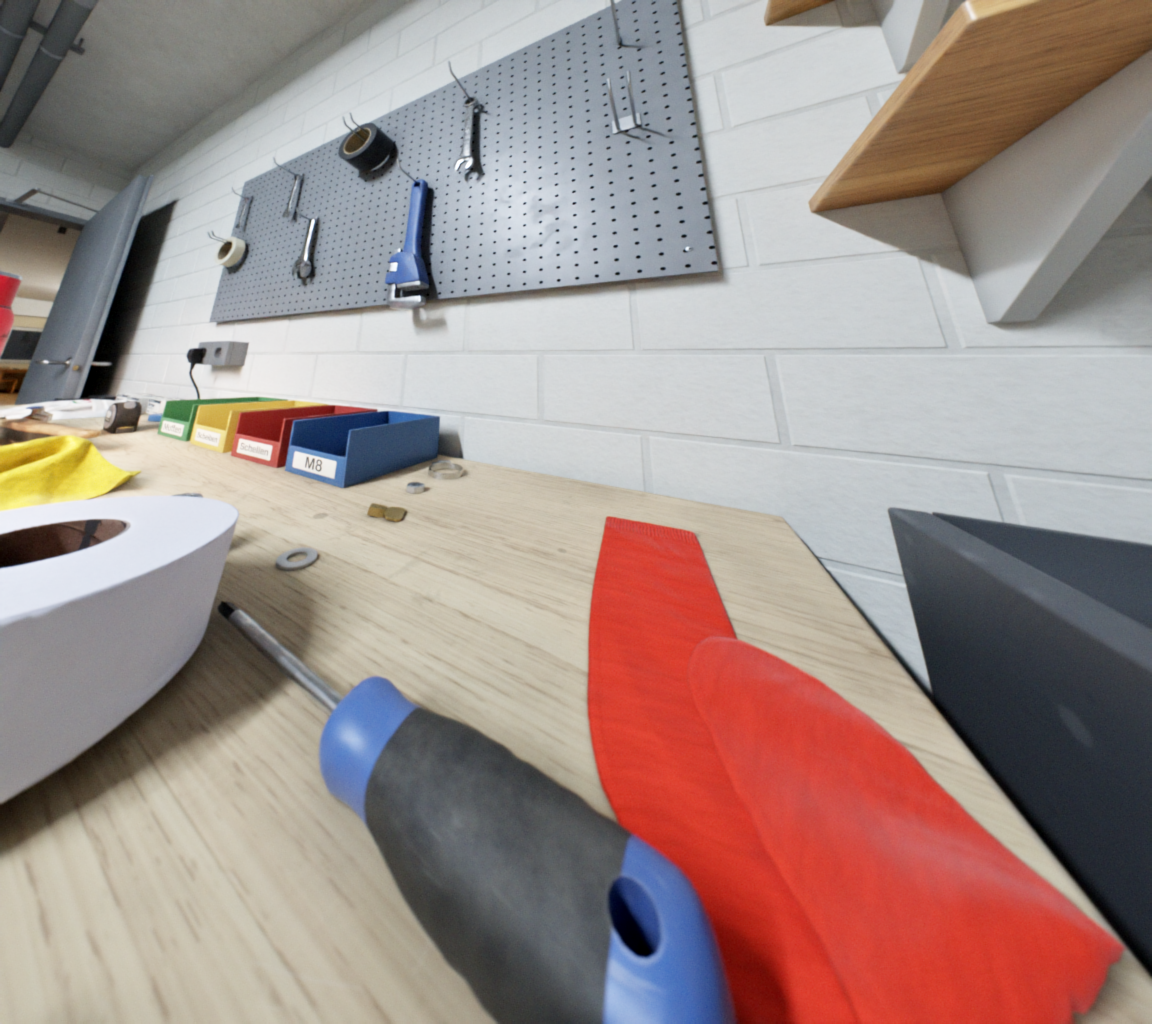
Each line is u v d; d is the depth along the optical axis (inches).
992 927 2.82
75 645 4.02
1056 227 9.24
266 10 42.90
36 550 6.12
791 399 13.49
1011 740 6.83
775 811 3.71
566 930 2.46
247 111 51.98
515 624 6.61
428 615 6.79
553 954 2.39
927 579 8.78
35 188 59.62
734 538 10.45
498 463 18.78
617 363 17.02
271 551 8.97
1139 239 10.46
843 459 12.40
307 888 3.19
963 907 2.93
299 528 10.29
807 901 3.00
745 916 3.05
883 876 3.15
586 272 18.11
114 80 54.24
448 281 22.71
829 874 3.19
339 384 26.72
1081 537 8.53
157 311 50.07
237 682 5.24
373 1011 2.59
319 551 9.04
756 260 15.25
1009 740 6.88
